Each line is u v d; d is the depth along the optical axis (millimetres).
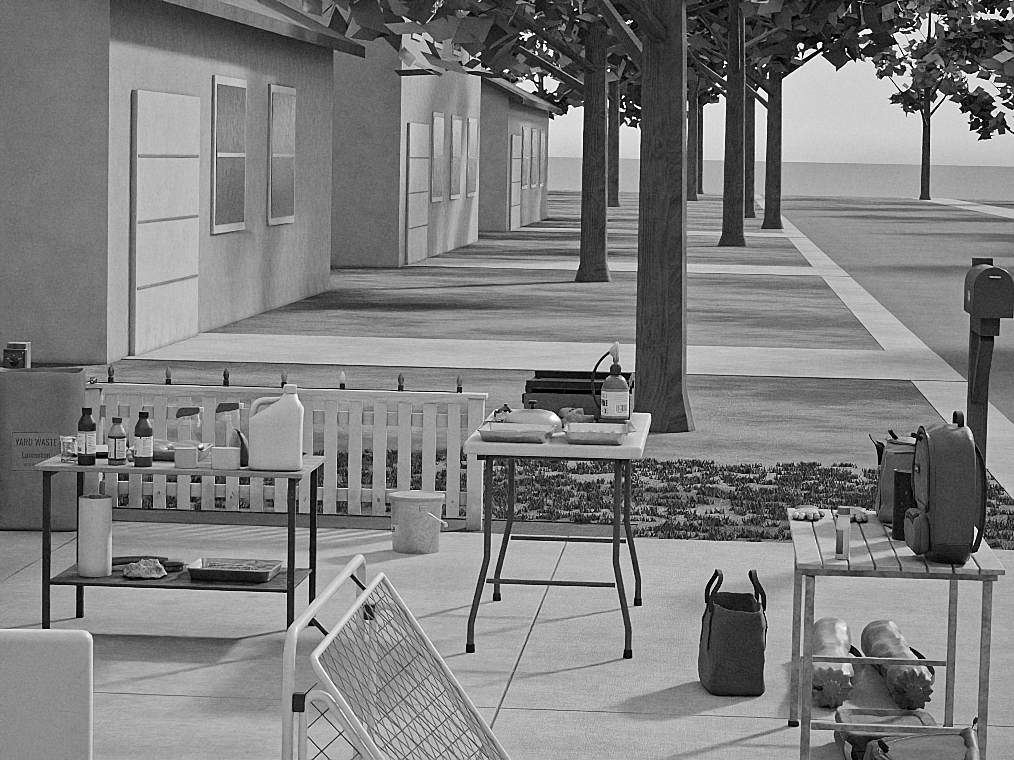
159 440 9362
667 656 9061
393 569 10838
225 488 12214
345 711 5399
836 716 7729
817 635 8930
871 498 13389
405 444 12112
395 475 14000
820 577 10852
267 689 8367
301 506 12177
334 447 12141
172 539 11544
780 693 8467
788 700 8359
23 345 12202
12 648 2767
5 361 12174
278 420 8971
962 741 6495
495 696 8332
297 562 10970
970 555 6928
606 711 8142
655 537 11948
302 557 11109
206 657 8874
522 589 10403
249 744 7585
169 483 12235
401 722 7922
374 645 6507
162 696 8226
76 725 2778
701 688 8523
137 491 12236
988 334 11534
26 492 11674
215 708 8066
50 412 11664
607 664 8896
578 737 7766
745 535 11999
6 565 10731
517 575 10748
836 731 7719
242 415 12179
